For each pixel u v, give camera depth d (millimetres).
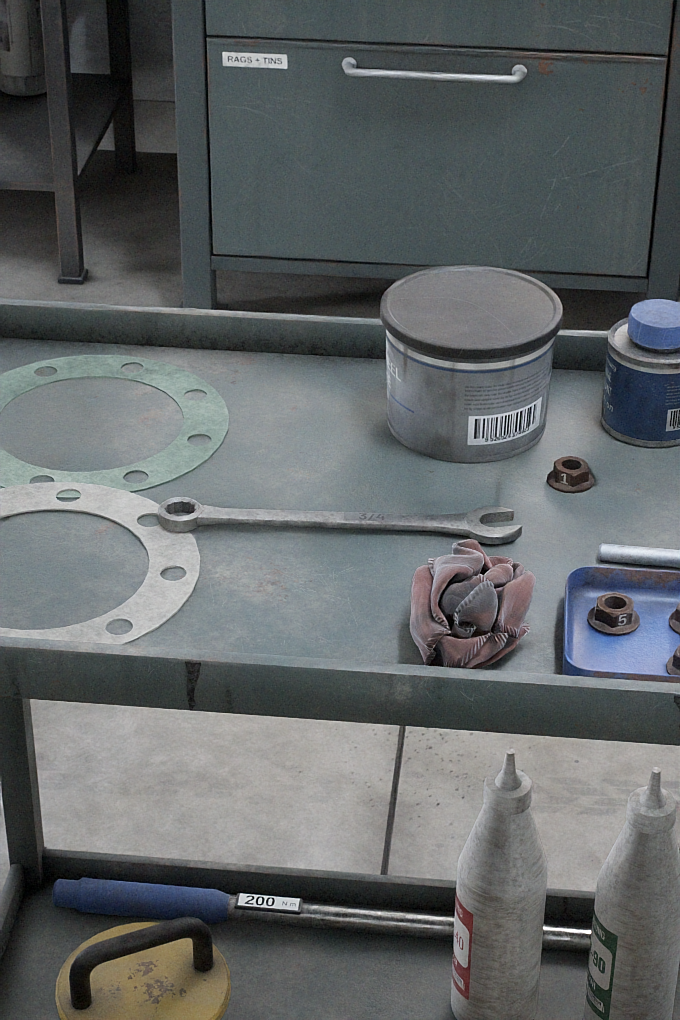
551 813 2374
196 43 3130
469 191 3210
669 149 3141
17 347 1649
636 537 1421
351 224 3263
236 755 2459
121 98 3756
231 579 1375
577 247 3242
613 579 1352
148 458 1503
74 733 2492
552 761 2453
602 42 3056
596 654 1302
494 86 3112
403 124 3161
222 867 1963
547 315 1488
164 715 2522
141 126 3970
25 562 1391
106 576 1377
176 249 3631
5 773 1903
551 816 2370
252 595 1360
